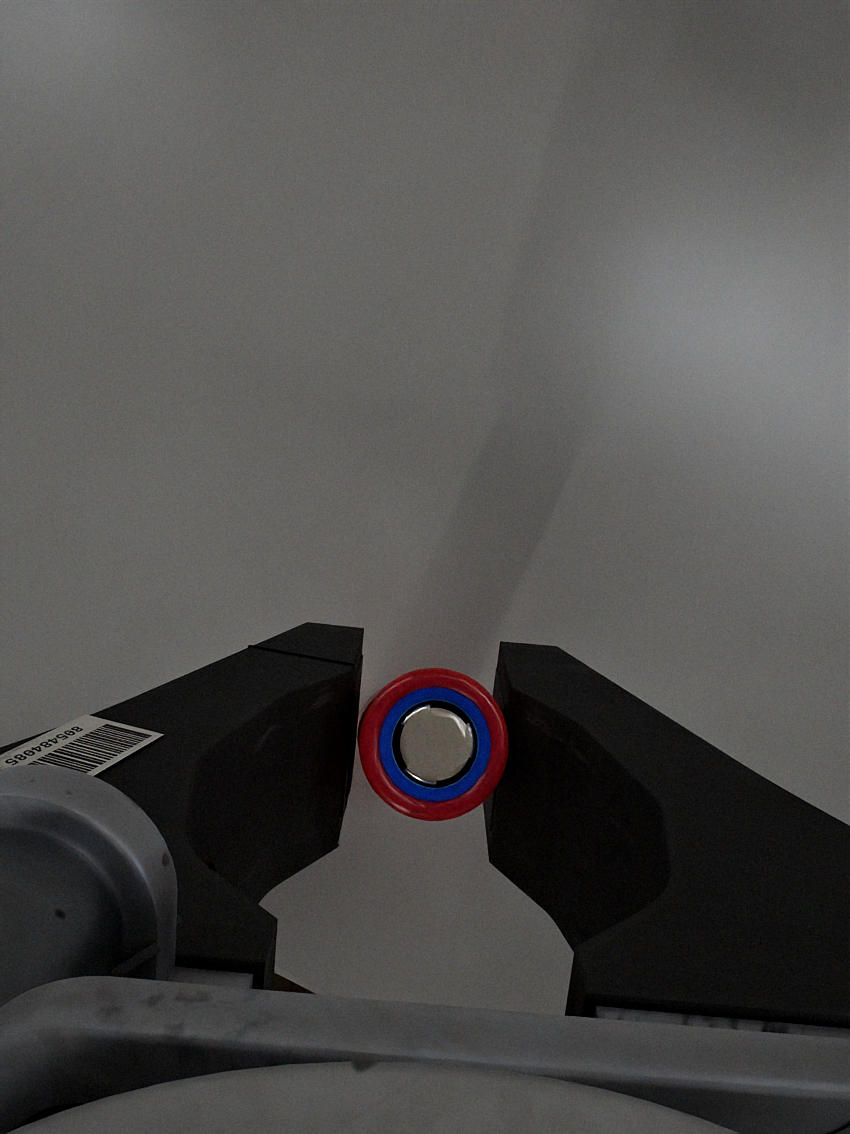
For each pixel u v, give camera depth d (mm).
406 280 183
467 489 177
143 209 181
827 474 184
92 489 171
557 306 185
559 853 104
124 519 170
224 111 186
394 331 181
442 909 163
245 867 98
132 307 177
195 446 174
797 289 191
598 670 173
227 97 187
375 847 164
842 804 173
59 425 172
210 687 101
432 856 165
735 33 200
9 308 175
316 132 187
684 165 194
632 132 194
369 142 188
